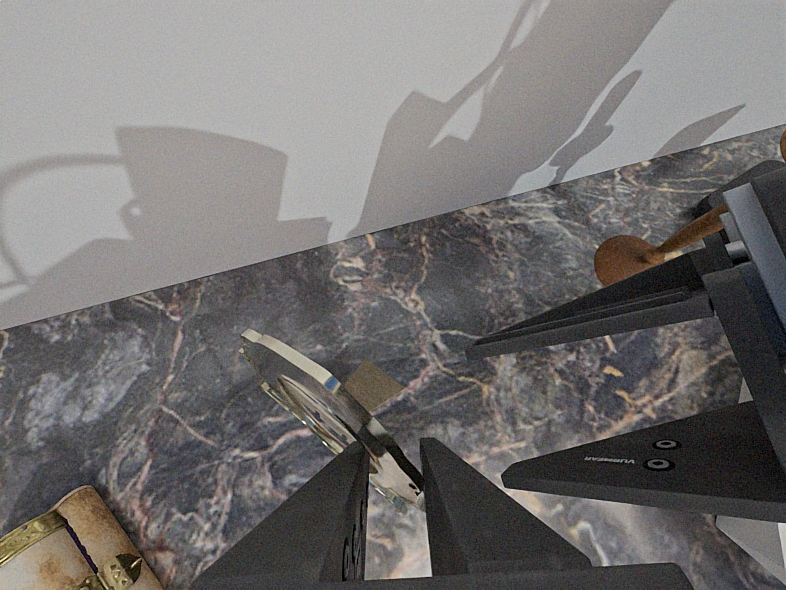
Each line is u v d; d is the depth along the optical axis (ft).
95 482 0.749
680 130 0.888
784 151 0.475
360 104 0.528
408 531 0.714
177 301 0.878
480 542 0.182
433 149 0.678
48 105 0.403
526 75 0.568
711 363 0.815
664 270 0.442
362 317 0.859
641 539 0.705
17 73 0.365
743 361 0.261
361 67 0.471
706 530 0.709
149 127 0.465
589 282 0.882
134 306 0.874
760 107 0.895
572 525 0.714
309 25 0.403
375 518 0.722
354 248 0.919
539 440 0.766
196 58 0.401
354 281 0.890
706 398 0.790
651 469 0.324
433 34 0.456
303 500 0.254
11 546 0.589
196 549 0.708
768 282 0.260
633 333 0.839
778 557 0.572
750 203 0.264
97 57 0.372
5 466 0.761
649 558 0.695
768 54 0.698
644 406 0.786
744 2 0.555
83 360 0.833
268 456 0.762
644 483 0.305
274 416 0.788
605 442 0.408
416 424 0.779
